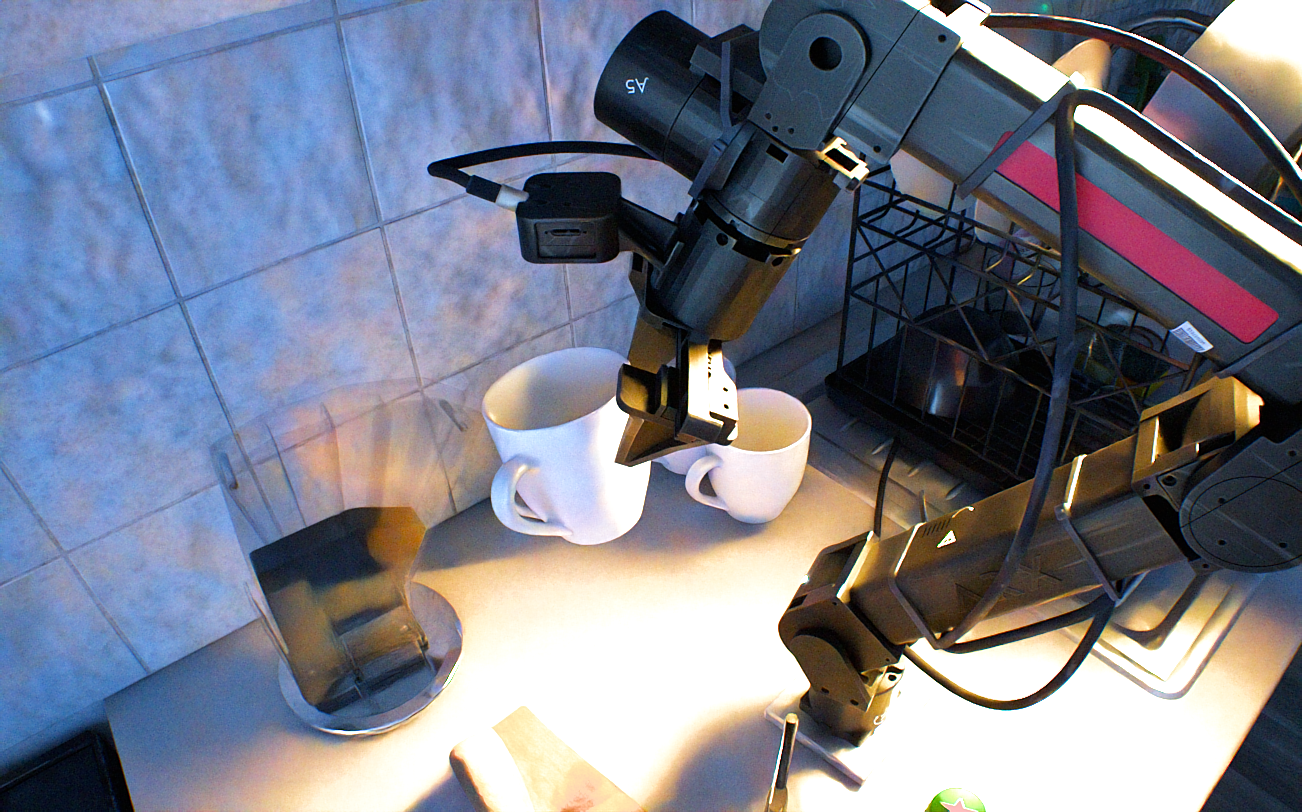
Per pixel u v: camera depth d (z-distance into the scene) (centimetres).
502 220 64.5
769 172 34.6
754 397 73.8
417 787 54.4
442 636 63.5
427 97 55.6
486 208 63.0
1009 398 79.0
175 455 55.4
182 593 60.6
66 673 56.7
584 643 64.2
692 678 61.1
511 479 43.7
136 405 51.9
